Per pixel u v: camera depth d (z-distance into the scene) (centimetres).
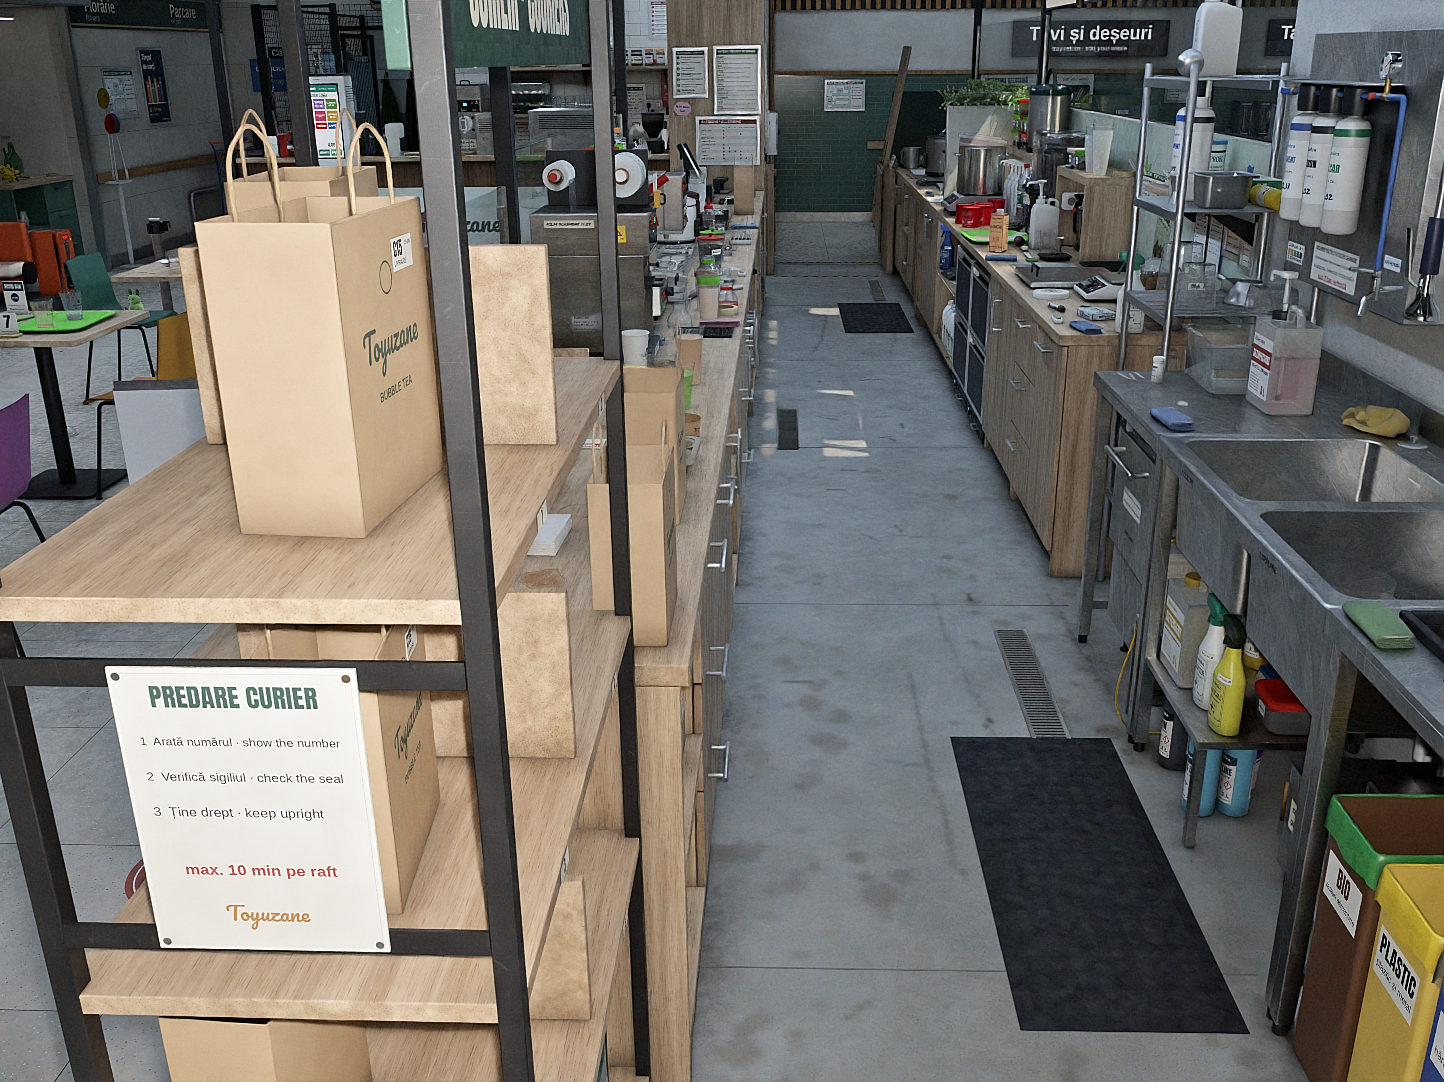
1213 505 288.8
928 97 1163.4
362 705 123.6
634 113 1177.2
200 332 143.9
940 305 842.1
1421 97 301.0
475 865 140.0
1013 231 702.8
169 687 108.2
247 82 1496.9
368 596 106.0
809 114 1486.8
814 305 1015.7
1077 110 724.0
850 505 562.9
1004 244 640.5
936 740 369.2
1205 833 323.8
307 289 111.2
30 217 1146.9
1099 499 411.2
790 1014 263.9
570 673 157.5
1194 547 319.7
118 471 613.9
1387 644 212.7
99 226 1203.0
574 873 207.2
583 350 389.0
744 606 460.5
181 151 1380.2
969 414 682.9
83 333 554.0
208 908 116.0
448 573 110.6
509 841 113.0
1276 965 255.9
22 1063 252.2
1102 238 605.1
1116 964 276.6
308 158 179.7
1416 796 233.7
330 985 121.9
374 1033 173.4
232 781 111.2
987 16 1443.9
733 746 367.0
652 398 261.9
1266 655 272.1
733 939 286.6
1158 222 566.7
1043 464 486.6
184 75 1385.4
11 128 1174.9
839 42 1459.1
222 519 124.2
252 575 110.5
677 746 214.0
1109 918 291.4
